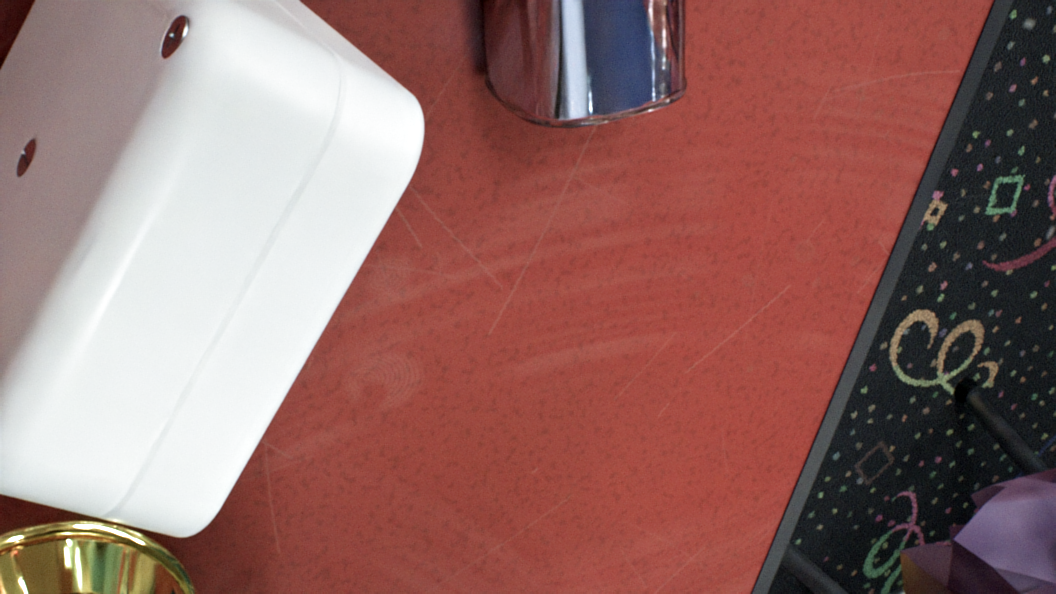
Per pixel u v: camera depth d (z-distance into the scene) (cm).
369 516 26.8
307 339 16.3
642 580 31.3
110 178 14.7
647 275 27.2
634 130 25.4
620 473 29.4
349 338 24.7
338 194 15.6
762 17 25.5
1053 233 150.2
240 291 15.7
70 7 17.8
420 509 27.3
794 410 31.0
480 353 26.2
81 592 23.2
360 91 15.5
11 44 19.7
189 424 16.1
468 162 24.1
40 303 15.1
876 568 164.0
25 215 16.5
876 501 157.9
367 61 17.1
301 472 25.5
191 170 14.7
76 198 15.3
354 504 26.5
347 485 26.2
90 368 15.2
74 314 14.9
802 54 26.4
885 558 163.9
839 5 26.2
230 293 15.6
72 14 17.6
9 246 16.6
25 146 17.4
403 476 26.7
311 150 15.2
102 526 23.9
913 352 148.7
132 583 24.0
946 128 29.0
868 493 156.6
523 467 28.0
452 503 27.6
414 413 26.1
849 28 26.6
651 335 27.9
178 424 16.1
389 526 27.1
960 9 27.7
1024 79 137.1
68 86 16.8
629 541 30.5
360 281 24.2
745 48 25.7
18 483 15.6
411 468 26.7
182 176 14.7
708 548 31.8
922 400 153.2
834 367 30.9
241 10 14.8
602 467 29.0
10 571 23.0
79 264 14.8
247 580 26.1
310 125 15.1
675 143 26.0
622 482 29.5
